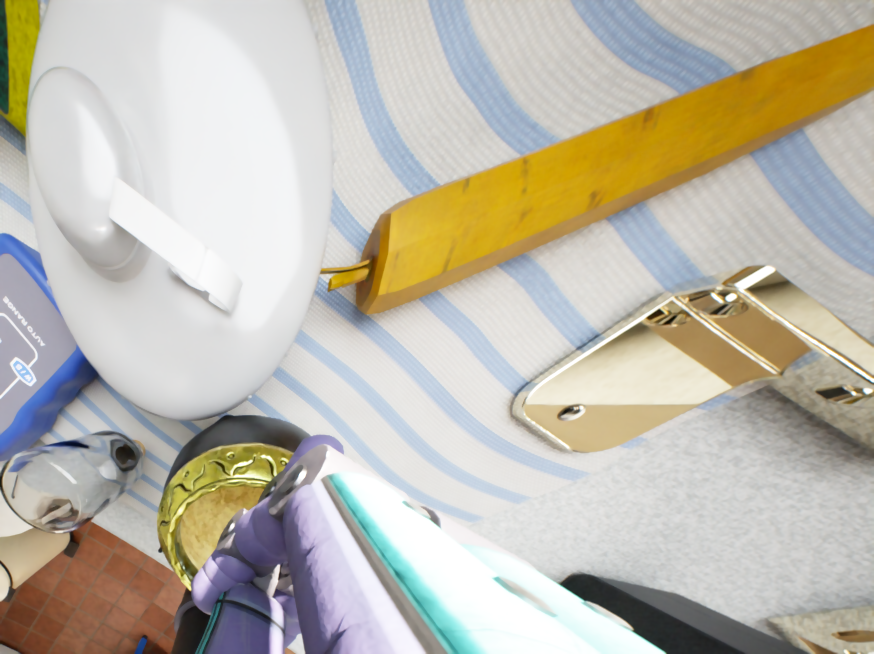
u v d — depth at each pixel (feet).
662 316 0.490
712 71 0.441
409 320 0.532
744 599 0.651
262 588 0.195
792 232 0.480
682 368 0.509
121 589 4.903
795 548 0.611
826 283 0.494
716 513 0.603
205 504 0.577
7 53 0.463
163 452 0.700
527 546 0.663
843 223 0.477
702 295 0.473
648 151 0.406
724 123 0.405
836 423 0.531
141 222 0.285
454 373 0.552
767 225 0.479
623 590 0.612
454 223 0.416
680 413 0.529
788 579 0.630
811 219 0.476
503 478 0.614
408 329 0.537
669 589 0.661
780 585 0.636
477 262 0.445
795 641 0.658
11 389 0.583
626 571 0.658
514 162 0.410
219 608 0.179
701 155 0.416
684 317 0.489
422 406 0.581
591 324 0.520
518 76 0.450
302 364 0.575
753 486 0.583
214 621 0.173
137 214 0.284
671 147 0.408
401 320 0.532
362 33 0.449
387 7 0.443
